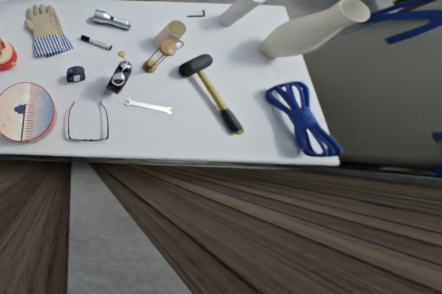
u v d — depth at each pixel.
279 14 0.657
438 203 0.420
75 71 0.515
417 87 0.821
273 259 0.183
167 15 0.652
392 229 0.264
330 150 0.455
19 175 0.586
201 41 0.623
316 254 0.195
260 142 0.531
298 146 0.528
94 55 0.605
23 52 0.606
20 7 0.656
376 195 0.485
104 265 0.126
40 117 0.448
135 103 0.556
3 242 0.196
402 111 0.856
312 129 0.485
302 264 0.177
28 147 0.521
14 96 0.462
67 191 0.415
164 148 0.524
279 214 0.313
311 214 0.319
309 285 0.149
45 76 0.582
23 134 0.436
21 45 0.613
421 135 0.814
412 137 0.836
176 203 0.353
